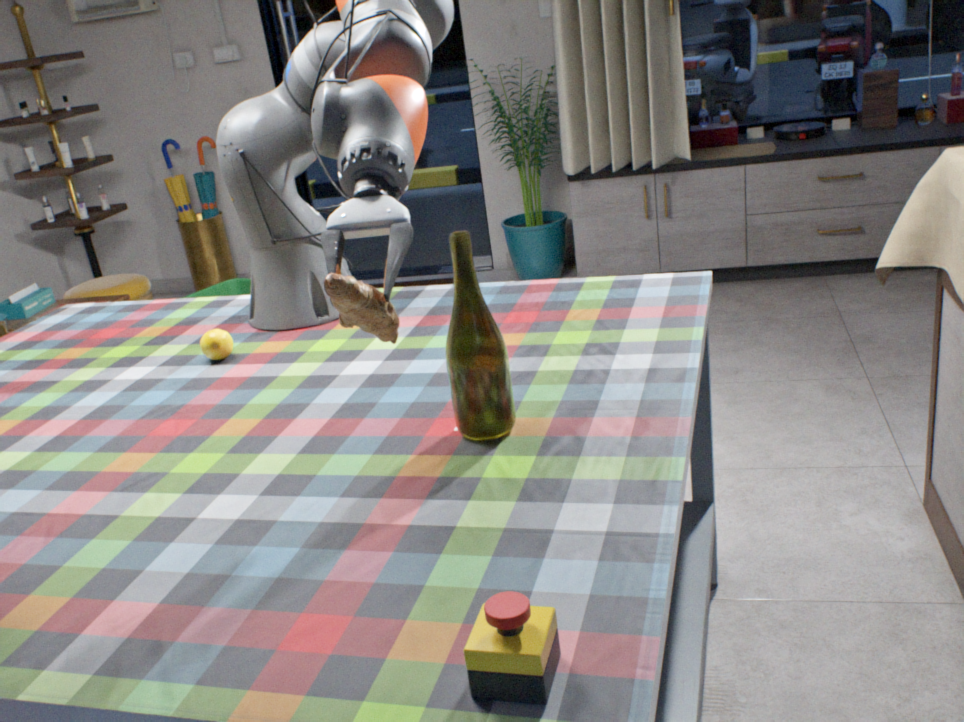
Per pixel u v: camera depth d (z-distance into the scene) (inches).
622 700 30.89
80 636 38.65
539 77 172.04
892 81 151.86
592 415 51.51
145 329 79.59
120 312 85.94
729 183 151.74
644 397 52.76
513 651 30.70
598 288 72.64
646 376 55.47
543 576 38.04
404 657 34.50
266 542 43.65
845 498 92.96
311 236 71.42
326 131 50.07
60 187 200.38
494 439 50.43
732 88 288.58
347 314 44.15
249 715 32.74
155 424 59.22
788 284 155.27
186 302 85.97
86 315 86.63
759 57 477.72
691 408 50.60
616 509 42.05
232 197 71.43
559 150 176.72
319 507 46.08
